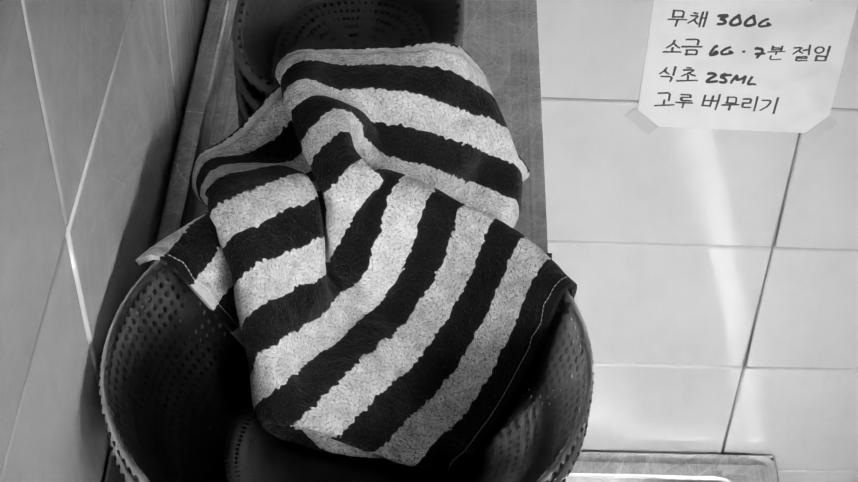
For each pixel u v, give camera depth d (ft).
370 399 3.041
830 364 5.993
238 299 3.026
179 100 3.813
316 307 3.109
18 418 2.405
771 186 5.340
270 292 3.014
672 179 5.332
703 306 5.780
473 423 3.086
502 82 4.110
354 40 3.825
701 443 6.364
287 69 3.389
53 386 2.630
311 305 3.090
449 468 3.013
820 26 4.841
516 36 4.260
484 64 4.166
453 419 3.102
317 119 3.216
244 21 3.652
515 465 2.953
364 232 3.150
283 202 3.111
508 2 4.378
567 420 2.847
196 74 3.963
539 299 3.010
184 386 3.082
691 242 5.544
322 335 3.122
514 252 3.069
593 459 6.352
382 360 3.111
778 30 4.859
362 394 3.034
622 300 5.769
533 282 3.023
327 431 2.962
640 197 5.396
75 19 2.697
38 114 2.470
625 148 5.239
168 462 2.928
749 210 5.424
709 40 4.899
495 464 3.005
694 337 5.903
